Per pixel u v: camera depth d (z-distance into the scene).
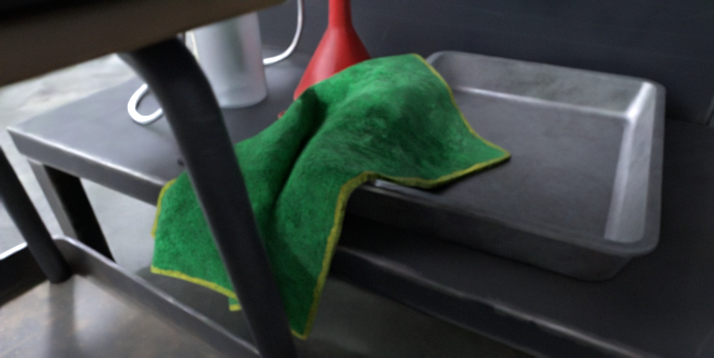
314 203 0.321
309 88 0.421
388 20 0.563
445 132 0.414
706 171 0.397
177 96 0.165
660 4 0.430
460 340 0.518
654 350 0.255
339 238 0.330
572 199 0.358
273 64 0.603
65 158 0.442
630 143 0.418
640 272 0.302
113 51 0.114
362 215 0.343
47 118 0.482
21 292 0.428
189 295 0.572
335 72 0.454
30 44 0.099
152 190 0.398
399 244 0.324
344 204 0.307
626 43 0.459
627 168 0.384
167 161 0.413
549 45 0.493
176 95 0.165
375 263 0.313
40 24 0.100
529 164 0.399
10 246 0.645
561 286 0.292
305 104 0.402
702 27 0.425
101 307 0.413
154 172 0.399
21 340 0.386
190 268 0.363
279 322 0.240
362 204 0.332
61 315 0.406
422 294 0.306
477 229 0.299
